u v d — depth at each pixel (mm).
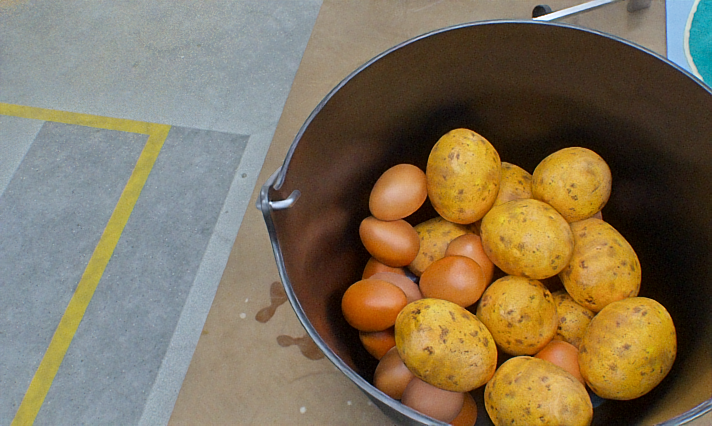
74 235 1735
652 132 550
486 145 580
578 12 821
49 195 1812
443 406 529
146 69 2025
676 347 519
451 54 565
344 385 636
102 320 1599
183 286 1625
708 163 514
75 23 2167
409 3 898
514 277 553
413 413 391
